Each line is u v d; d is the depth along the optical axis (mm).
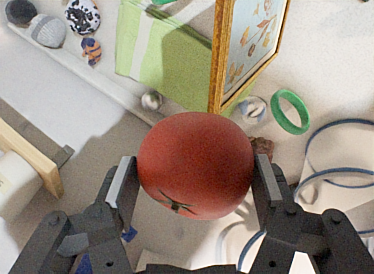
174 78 435
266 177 117
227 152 114
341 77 318
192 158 111
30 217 381
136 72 470
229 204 118
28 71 519
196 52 377
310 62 327
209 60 376
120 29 412
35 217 384
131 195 128
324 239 91
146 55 429
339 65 308
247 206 537
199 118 125
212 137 115
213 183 110
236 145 118
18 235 358
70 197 424
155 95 493
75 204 421
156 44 402
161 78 452
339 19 268
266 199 107
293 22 301
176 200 124
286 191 114
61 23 486
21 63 523
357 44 277
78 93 537
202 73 403
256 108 420
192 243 457
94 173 462
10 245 345
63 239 93
